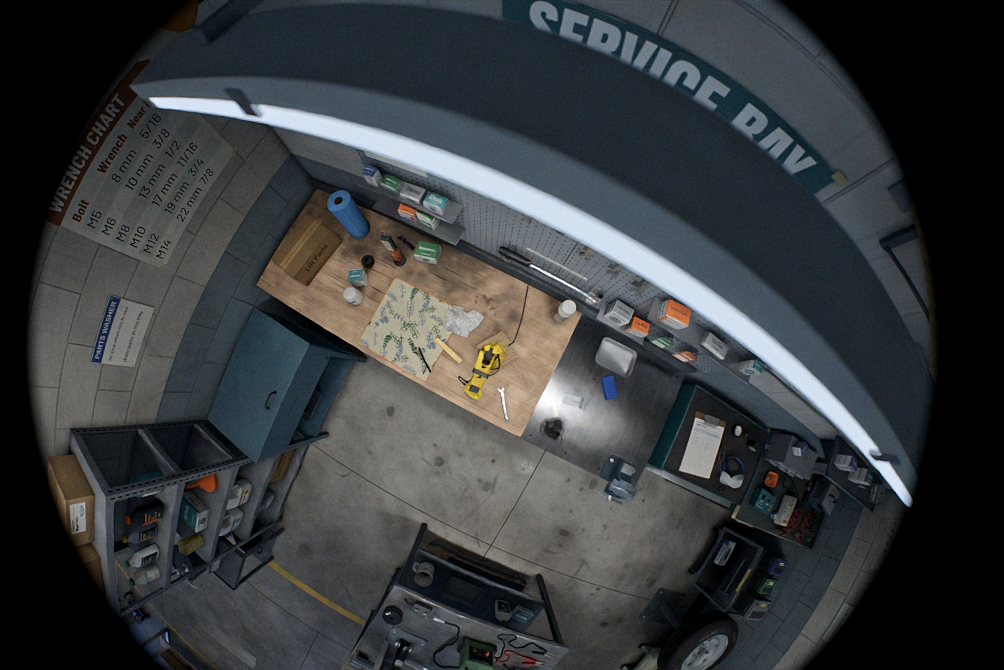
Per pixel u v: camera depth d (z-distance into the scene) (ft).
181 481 2.991
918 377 0.308
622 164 0.344
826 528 3.946
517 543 6.936
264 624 6.329
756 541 5.805
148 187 2.071
